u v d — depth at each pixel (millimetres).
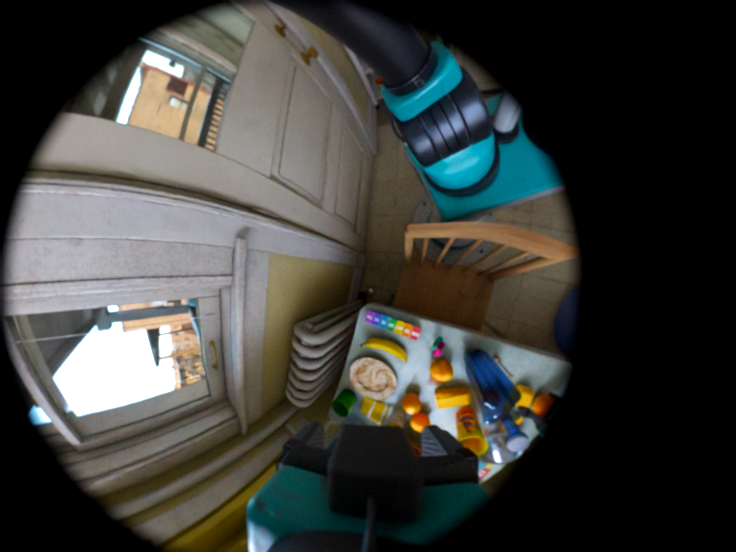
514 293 450
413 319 391
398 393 418
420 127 130
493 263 535
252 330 472
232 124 276
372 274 1128
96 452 177
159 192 213
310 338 504
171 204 235
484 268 577
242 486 330
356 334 535
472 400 248
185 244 277
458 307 458
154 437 322
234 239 357
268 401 667
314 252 618
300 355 557
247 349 474
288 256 538
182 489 250
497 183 159
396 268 990
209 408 508
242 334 408
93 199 135
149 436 317
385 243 1030
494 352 223
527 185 111
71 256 129
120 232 184
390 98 118
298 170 482
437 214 291
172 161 223
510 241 159
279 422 595
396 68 72
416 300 587
